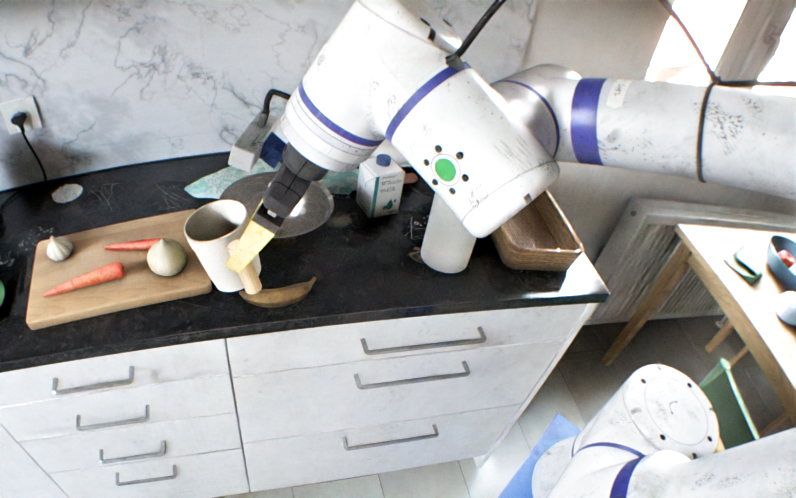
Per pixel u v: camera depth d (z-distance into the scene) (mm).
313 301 908
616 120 343
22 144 1047
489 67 1045
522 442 1770
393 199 1013
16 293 936
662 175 1378
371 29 332
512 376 1212
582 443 627
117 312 899
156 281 909
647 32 943
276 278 940
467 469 1716
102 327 881
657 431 543
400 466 1583
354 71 363
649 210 1393
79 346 859
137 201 1083
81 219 1056
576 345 2016
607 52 1007
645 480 433
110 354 883
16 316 902
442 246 901
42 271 935
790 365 1054
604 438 582
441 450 1531
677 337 2061
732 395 894
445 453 1556
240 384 1065
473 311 936
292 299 883
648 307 1627
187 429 1187
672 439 537
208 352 957
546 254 914
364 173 982
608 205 1492
